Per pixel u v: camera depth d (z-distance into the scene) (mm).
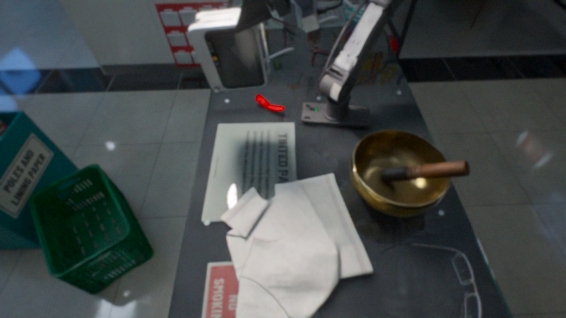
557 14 3244
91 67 2724
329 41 1081
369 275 572
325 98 889
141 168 2010
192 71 2661
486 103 2375
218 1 2195
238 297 539
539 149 2079
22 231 1521
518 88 2485
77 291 1529
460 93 2453
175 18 2263
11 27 3183
